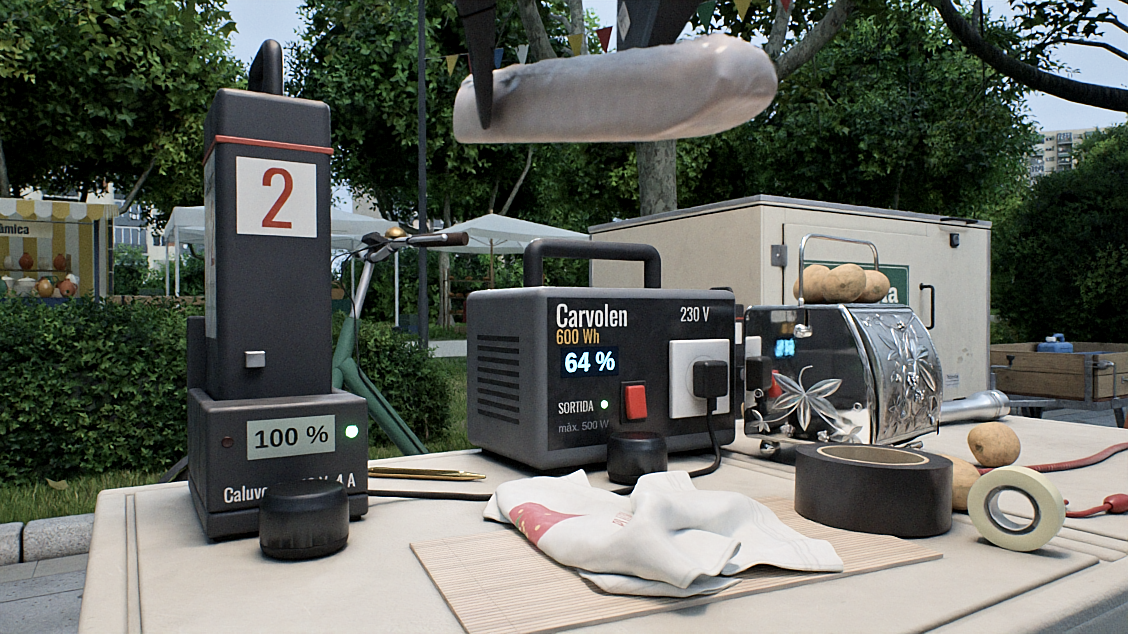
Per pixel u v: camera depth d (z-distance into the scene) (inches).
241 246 22.21
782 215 82.16
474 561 18.30
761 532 20.21
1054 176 416.37
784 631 14.49
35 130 725.37
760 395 31.02
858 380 27.79
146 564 18.48
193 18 756.69
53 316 133.55
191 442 24.19
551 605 15.53
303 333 23.20
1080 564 18.35
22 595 89.92
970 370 102.72
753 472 28.88
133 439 132.99
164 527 21.68
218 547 19.81
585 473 28.79
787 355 30.04
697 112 7.87
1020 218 444.82
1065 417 238.13
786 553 17.84
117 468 135.24
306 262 23.23
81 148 743.24
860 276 29.07
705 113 7.88
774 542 18.96
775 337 30.45
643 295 29.98
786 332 30.06
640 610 15.26
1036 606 15.68
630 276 101.11
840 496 20.93
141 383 136.15
